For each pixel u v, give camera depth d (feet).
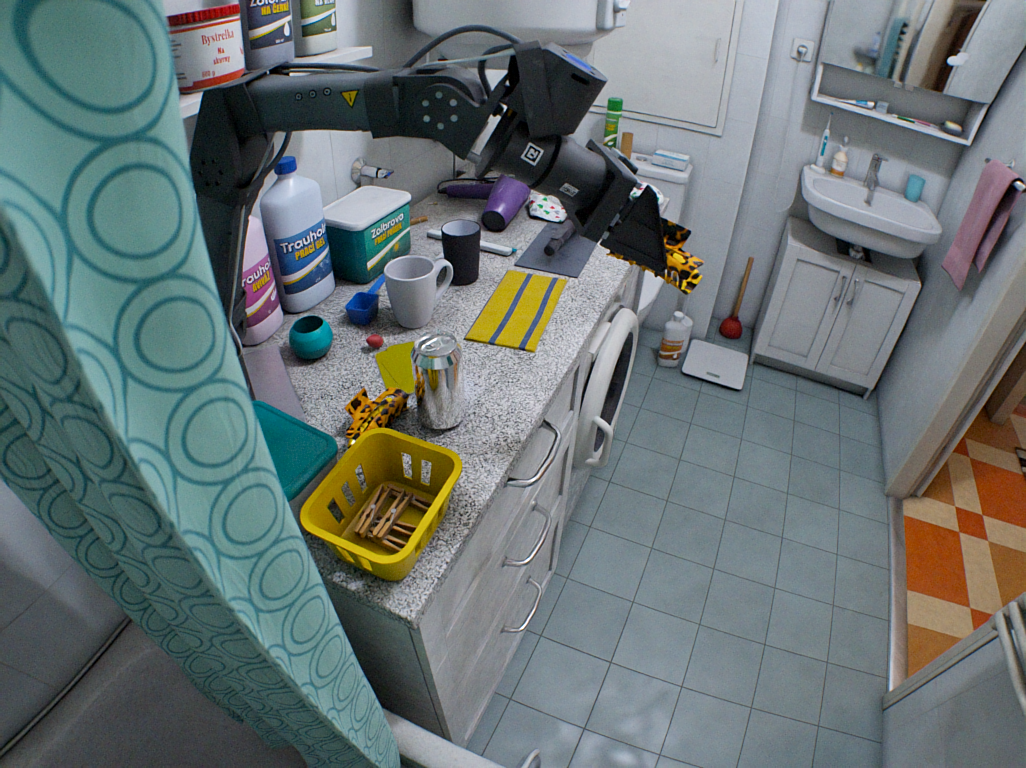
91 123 0.490
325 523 1.927
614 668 4.474
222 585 0.907
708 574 5.192
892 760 3.512
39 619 2.140
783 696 4.186
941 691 3.290
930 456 5.330
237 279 2.101
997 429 6.782
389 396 2.643
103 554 1.256
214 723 3.041
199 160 1.593
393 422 2.512
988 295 4.365
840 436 6.662
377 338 2.871
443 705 2.695
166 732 2.749
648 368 7.601
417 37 3.769
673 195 6.369
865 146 6.104
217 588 0.681
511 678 4.397
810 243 6.478
